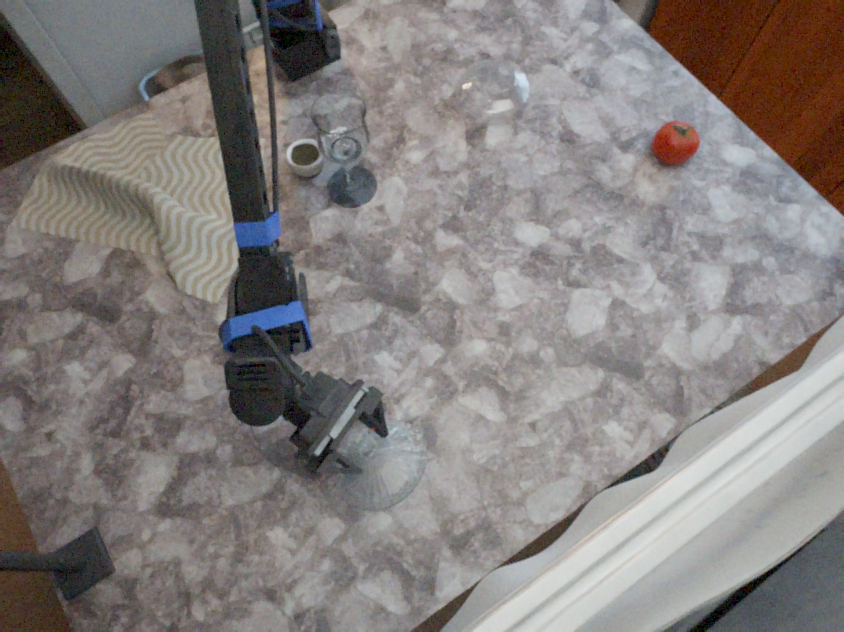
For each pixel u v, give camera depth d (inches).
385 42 41.65
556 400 32.43
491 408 32.31
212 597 29.07
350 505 30.56
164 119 39.42
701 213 36.54
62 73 66.33
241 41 22.74
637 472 64.15
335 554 29.72
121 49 68.68
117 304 34.68
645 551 8.29
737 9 61.42
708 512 8.47
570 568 8.22
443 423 32.03
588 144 38.44
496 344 33.61
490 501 30.57
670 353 33.34
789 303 34.36
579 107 39.50
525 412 32.21
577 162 37.95
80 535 29.70
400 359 33.34
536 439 31.69
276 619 28.70
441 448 31.56
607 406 32.29
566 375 32.93
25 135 80.70
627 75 40.43
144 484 31.01
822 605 20.99
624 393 32.54
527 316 34.21
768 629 22.06
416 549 29.78
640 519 8.44
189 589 29.20
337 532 30.09
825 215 36.42
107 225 36.52
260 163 24.76
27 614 59.66
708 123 38.95
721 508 8.49
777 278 34.94
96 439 31.87
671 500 8.53
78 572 29.08
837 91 57.32
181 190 37.32
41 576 60.91
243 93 22.85
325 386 23.23
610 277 35.05
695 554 11.33
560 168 37.80
